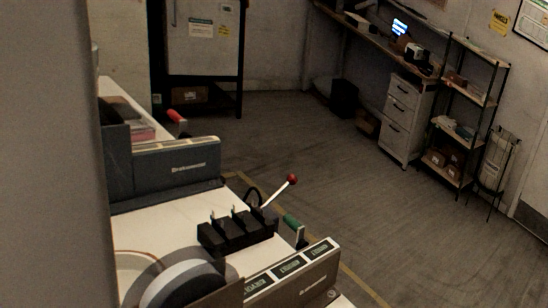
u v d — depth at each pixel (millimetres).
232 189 2229
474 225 3291
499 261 3013
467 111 3692
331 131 3418
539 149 3466
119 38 1023
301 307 433
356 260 2250
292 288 401
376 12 3814
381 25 3807
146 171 446
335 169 2941
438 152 3578
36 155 66
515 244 3372
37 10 59
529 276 3049
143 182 448
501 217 3680
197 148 492
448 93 3736
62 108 67
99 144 74
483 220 3448
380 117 4162
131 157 425
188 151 483
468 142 3367
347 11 3542
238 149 2560
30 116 63
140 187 447
